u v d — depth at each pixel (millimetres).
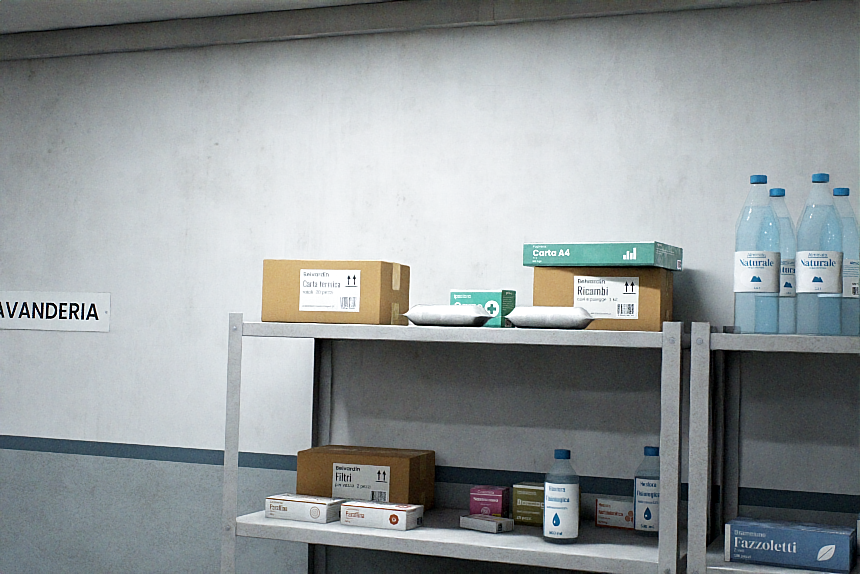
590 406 2825
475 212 2955
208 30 3220
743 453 2691
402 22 3008
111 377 3331
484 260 2941
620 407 2799
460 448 2941
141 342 3300
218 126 3241
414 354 2998
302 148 3142
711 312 2732
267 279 2656
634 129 2817
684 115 2775
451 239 2975
